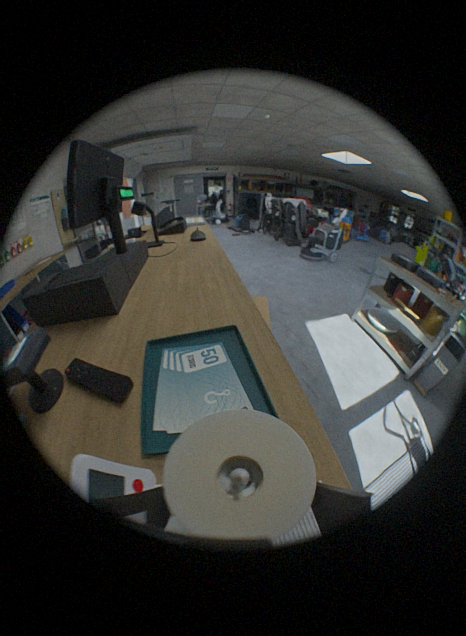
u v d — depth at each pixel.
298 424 0.189
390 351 1.287
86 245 2.365
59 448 0.121
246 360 0.271
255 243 4.162
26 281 0.832
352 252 4.062
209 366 0.258
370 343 1.495
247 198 7.496
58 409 0.168
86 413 0.178
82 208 0.301
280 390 0.230
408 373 1.068
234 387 0.230
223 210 10.066
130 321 0.349
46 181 1.053
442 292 0.767
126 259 0.465
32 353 0.133
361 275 2.841
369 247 4.846
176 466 0.074
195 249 0.743
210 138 3.031
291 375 0.250
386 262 1.232
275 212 4.313
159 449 0.158
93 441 0.149
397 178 3.278
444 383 0.927
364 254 4.044
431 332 0.906
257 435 0.091
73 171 0.217
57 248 1.606
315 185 7.557
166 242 0.851
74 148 0.181
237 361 0.270
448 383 0.906
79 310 0.329
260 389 0.229
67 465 0.107
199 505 0.056
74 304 0.316
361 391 1.098
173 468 0.073
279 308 1.979
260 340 0.310
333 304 2.051
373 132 1.376
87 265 0.368
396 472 0.528
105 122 1.177
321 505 0.051
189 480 0.068
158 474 0.136
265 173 7.308
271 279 2.564
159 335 0.318
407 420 0.807
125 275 0.428
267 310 1.366
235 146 3.786
